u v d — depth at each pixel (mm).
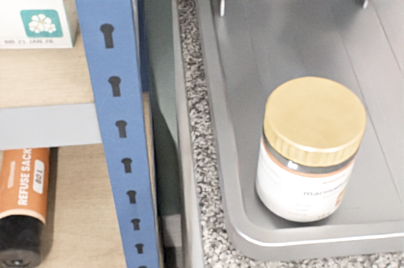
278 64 569
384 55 579
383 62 573
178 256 1446
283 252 427
